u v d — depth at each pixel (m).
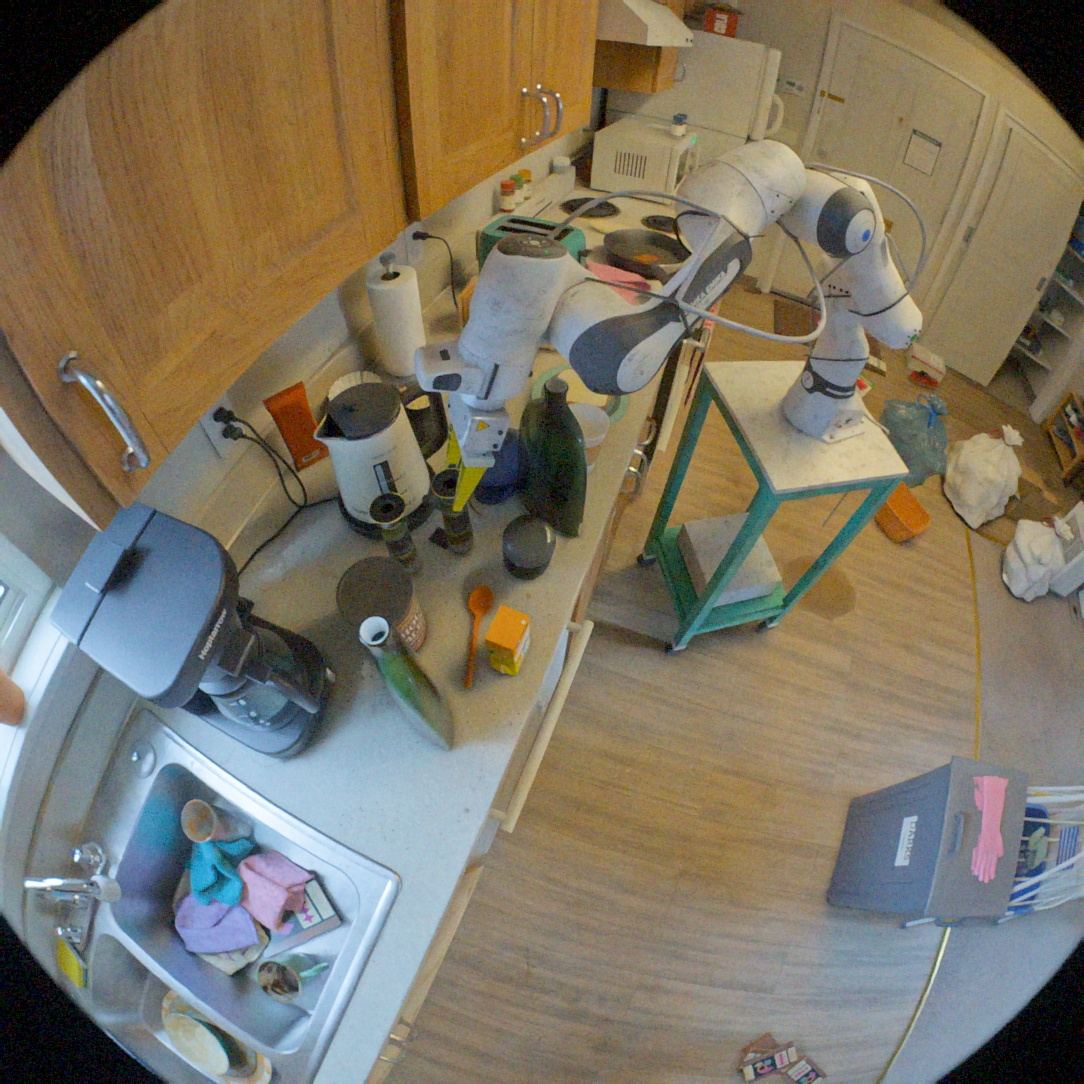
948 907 0.753
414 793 0.635
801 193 0.501
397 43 0.351
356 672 0.724
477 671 0.737
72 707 0.529
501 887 1.292
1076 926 0.815
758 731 1.572
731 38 1.285
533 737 1.375
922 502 2.150
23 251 0.142
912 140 1.788
